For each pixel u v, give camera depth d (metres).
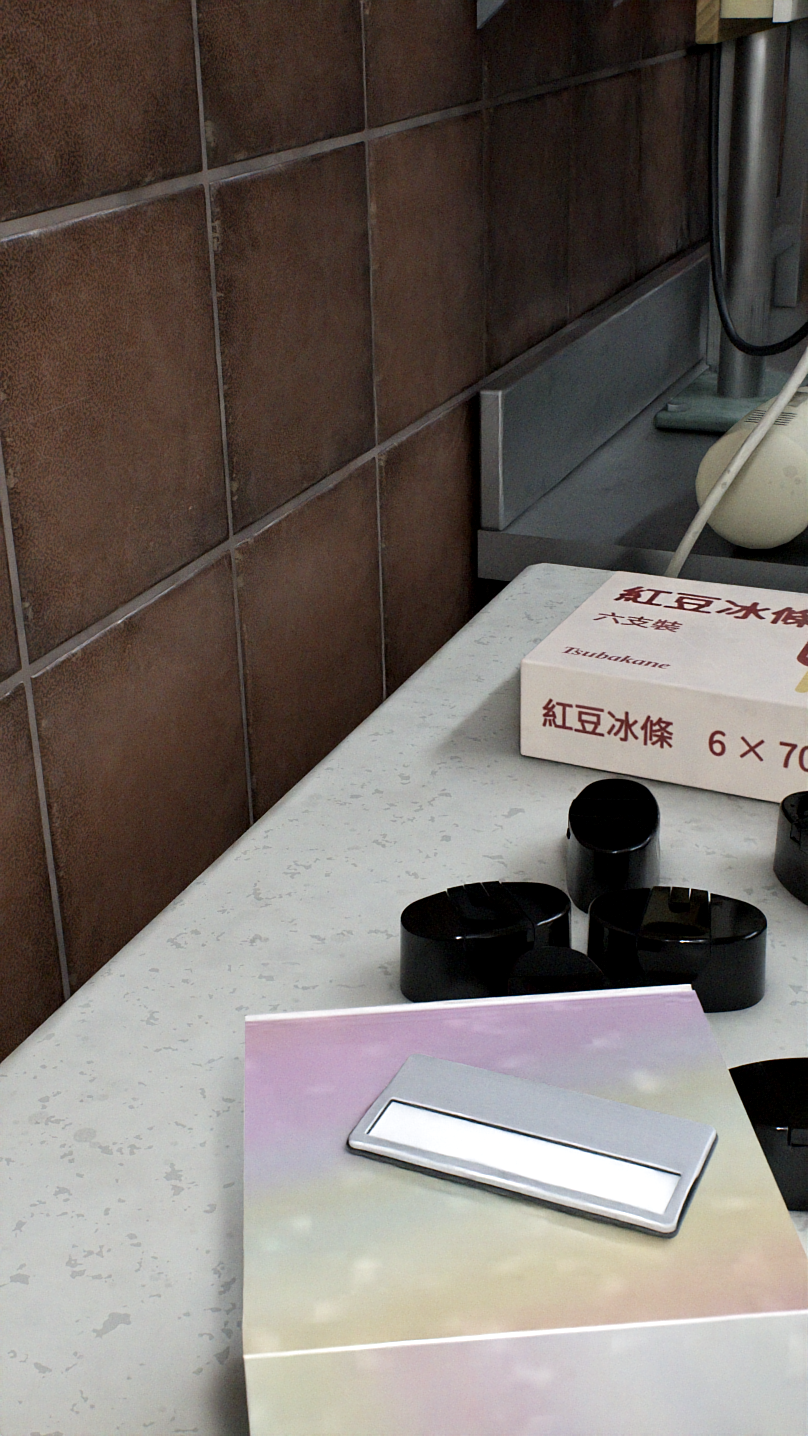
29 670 0.624
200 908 0.626
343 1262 0.312
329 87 0.770
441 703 0.788
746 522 0.957
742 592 0.781
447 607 1.001
